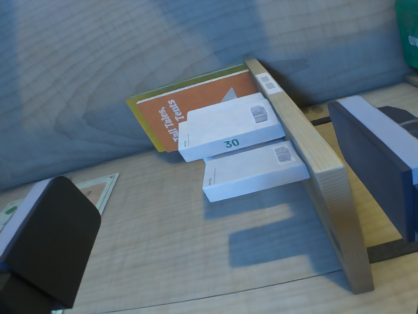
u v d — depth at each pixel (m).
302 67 0.716
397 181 0.052
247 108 0.391
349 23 0.660
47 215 0.077
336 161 0.220
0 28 0.641
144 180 0.678
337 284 0.325
